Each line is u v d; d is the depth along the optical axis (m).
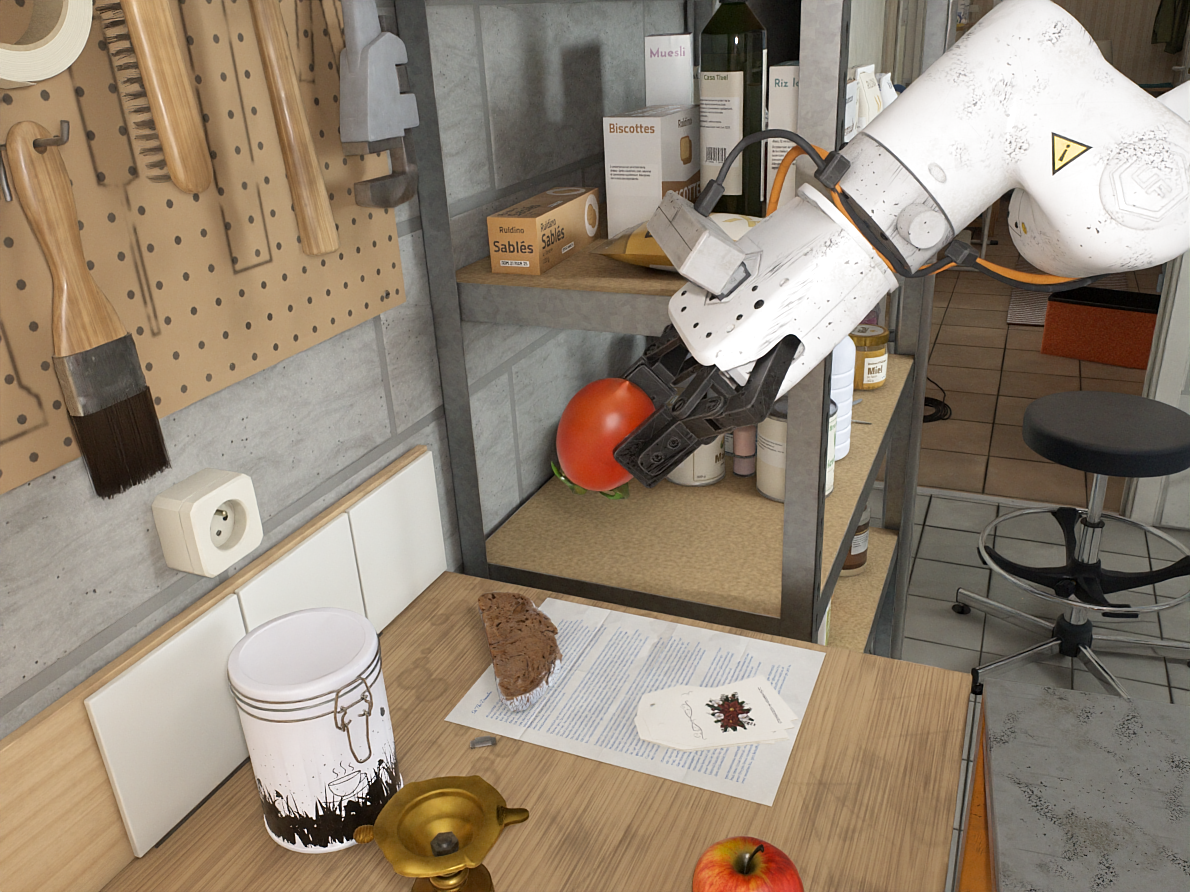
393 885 0.704
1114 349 4.057
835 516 1.218
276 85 0.672
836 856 0.708
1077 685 2.215
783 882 0.616
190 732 0.765
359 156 0.862
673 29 1.614
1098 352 4.102
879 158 0.484
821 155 0.498
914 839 0.719
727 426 0.495
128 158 0.643
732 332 0.489
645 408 0.534
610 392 0.530
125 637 0.726
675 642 0.956
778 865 0.624
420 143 0.964
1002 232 6.440
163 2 0.597
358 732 0.713
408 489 1.008
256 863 0.728
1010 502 3.019
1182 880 0.655
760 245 0.526
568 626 0.990
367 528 0.950
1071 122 0.456
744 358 0.491
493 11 1.091
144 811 0.731
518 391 1.260
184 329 0.704
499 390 1.215
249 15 0.724
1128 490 2.882
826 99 0.799
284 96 0.675
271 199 0.768
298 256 0.805
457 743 0.839
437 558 1.078
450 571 1.157
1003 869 0.670
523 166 1.199
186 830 0.762
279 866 0.725
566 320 0.982
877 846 0.715
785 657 0.926
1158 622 2.419
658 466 0.521
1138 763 0.755
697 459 1.295
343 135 0.786
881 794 0.761
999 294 5.120
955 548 2.790
